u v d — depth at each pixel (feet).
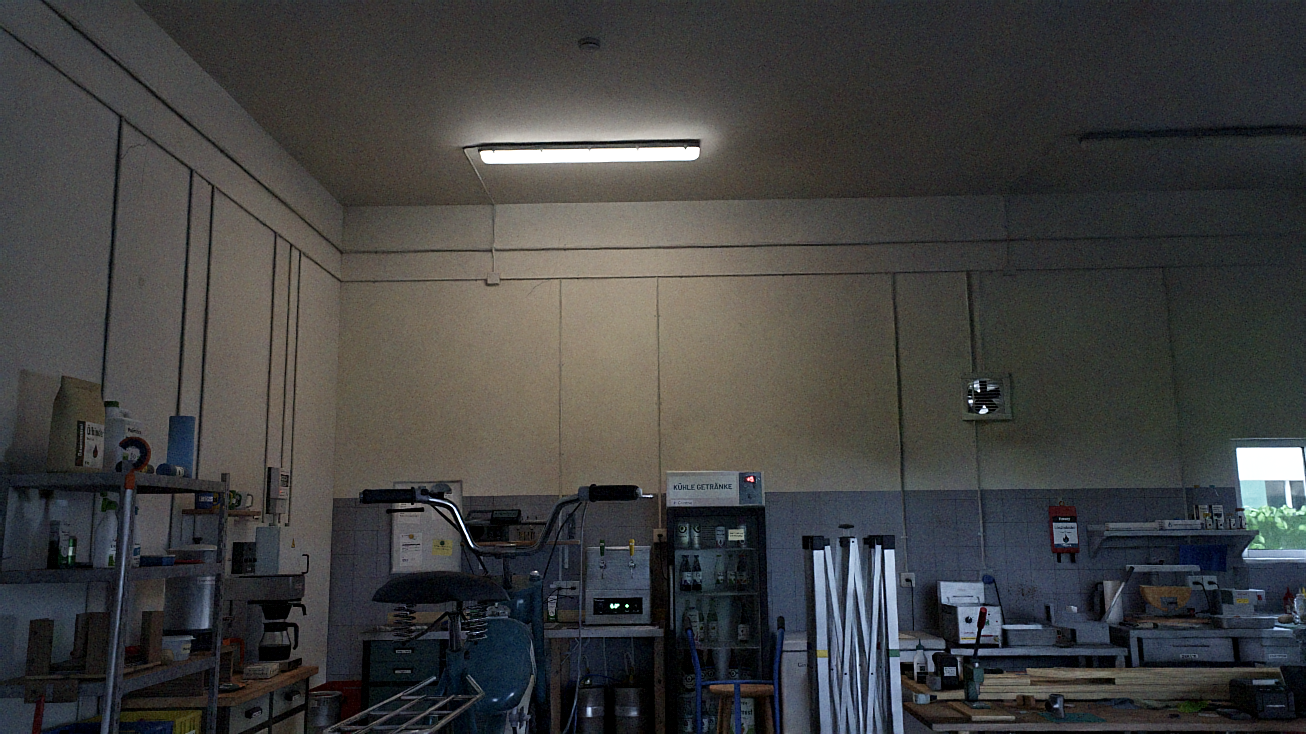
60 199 13.073
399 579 5.753
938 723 12.891
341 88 17.841
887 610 13.246
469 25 15.695
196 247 16.715
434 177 22.265
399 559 22.830
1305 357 23.198
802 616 22.531
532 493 23.050
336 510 23.074
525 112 18.912
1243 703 13.369
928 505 22.848
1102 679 14.974
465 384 23.457
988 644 20.826
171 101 15.783
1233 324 23.341
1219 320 23.361
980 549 22.681
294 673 16.387
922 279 23.633
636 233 23.927
